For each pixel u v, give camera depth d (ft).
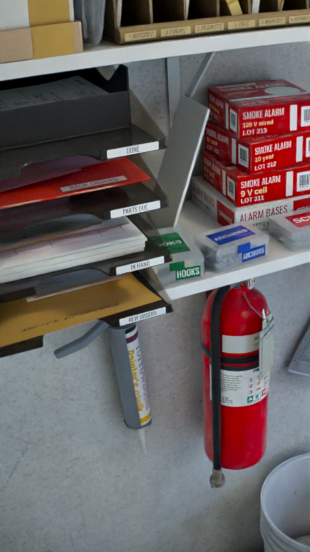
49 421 4.255
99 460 4.539
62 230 2.860
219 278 3.296
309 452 5.453
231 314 4.026
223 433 4.351
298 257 3.465
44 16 2.548
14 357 3.992
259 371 4.031
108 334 4.218
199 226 3.793
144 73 3.739
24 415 4.160
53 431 4.295
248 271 3.357
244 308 4.034
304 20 3.029
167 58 3.753
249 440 4.370
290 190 3.703
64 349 3.961
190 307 4.415
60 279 3.108
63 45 2.598
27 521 4.464
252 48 3.968
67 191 2.696
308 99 3.586
